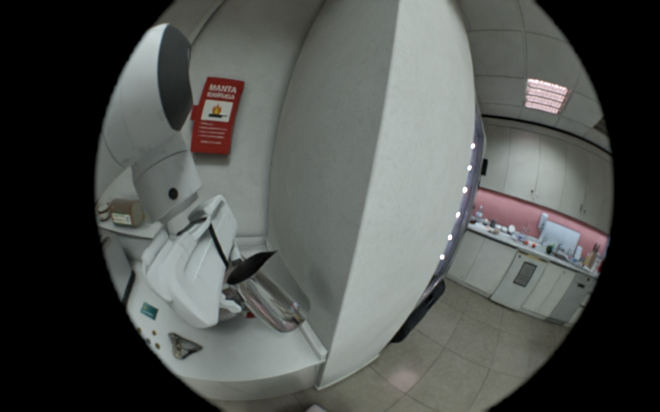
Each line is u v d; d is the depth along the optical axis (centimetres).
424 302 85.5
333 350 21.6
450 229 46.4
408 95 15.3
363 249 16.7
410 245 25.2
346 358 29.7
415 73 15.3
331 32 26.5
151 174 5.1
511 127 131.0
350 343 25.3
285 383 19.1
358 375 51.7
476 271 144.8
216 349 11.9
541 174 98.4
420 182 21.4
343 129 18.9
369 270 18.9
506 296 98.9
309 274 26.2
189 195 9.3
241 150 52.8
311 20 48.3
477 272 143.3
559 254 61.7
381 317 30.2
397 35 12.0
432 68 17.7
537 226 112.1
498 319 80.5
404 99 15.0
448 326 94.5
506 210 159.4
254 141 55.5
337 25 24.5
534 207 120.2
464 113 31.8
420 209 23.7
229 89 37.8
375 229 17.1
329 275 20.4
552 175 83.1
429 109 18.9
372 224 16.5
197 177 11.1
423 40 15.1
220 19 20.4
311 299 26.1
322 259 22.0
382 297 25.2
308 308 17.9
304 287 28.8
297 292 17.8
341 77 20.2
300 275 30.4
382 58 13.7
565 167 62.8
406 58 13.7
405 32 12.5
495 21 25.7
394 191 17.6
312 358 21.9
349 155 17.6
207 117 35.8
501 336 55.0
